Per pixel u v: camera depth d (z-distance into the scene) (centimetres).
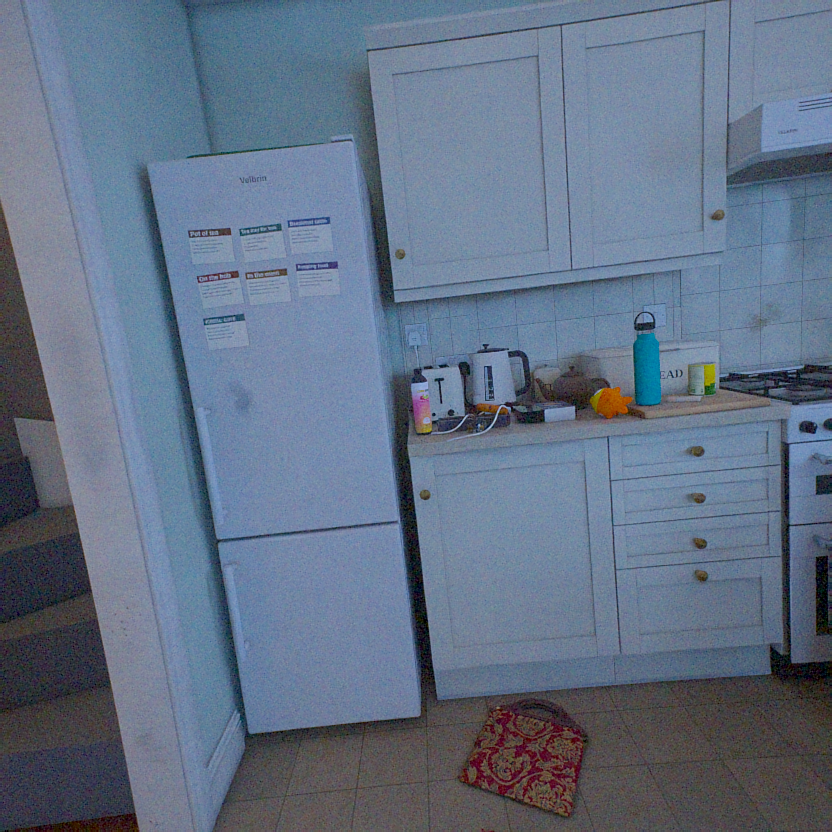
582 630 168.8
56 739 150.4
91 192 116.8
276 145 199.1
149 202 146.5
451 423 165.6
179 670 132.4
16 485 210.1
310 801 146.7
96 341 116.1
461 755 155.9
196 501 154.4
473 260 175.5
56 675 168.0
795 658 165.6
